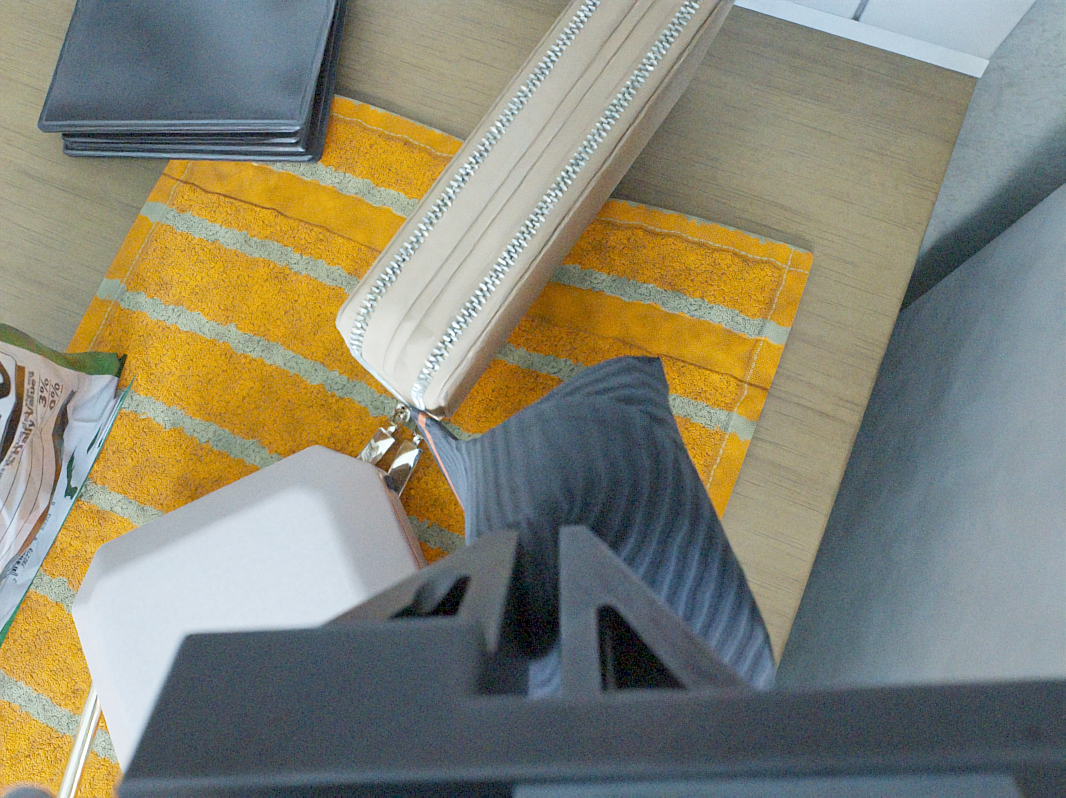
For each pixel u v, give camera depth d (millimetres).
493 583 102
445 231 228
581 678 99
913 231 322
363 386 321
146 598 258
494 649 85
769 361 311
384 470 313
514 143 232
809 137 333
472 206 229
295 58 327
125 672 254
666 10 238
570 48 236
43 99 364
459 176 229
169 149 346
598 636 112
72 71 342
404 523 280
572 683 99
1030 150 381
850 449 307
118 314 335
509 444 158
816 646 393
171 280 337
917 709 65
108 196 352
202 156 343
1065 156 376
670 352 315
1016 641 227
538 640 115
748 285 318
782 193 329
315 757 68
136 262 340
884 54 339
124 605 258
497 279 224
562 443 139
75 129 333
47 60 368
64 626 310
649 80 234
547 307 322
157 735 71
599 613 110
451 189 229
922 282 538
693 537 140
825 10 339
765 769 63
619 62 235
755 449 309
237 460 319
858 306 317
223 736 70
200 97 326
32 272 347
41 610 312
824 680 364
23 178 357
